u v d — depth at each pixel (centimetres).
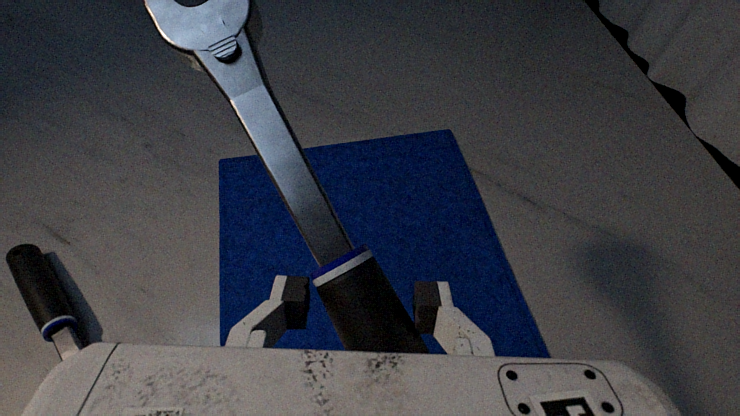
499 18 82.6
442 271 50.7
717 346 47.2
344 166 59.4
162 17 20.2
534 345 46.1
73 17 77.6
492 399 13.2
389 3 84.2
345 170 59.0
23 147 59.8
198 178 57.8
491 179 59.6
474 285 49.9
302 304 17.8
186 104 65.9
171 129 62.8
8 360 43.7
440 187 57.9
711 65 66.1
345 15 81.2
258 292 48.4
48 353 44.2
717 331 48.2
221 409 12.6
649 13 73.4
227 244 51.7
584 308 49.2
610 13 82.9
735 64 59.8
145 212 54.4
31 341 44.8
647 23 74.0
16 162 58.2
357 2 84.0
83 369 13.5
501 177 59.9
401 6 83.7
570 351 46.3
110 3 80.6
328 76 70.9
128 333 45.6
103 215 53.9
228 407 12.7
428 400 13.1
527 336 46.6
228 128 63.3
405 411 12.8
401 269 50.7
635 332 47.8
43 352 44.2
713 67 65.5
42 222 53.0
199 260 50.8
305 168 19.4
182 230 53.1
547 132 65.3
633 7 79.0
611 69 74.8
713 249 54.4
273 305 17.3
